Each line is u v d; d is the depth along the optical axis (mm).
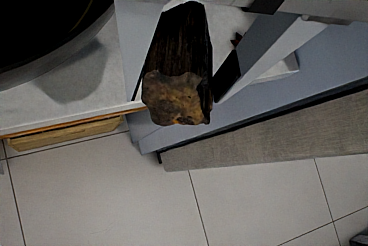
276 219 1366
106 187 1159
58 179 1111
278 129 519
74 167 1135
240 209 1319
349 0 91
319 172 1483
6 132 283
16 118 270
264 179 1380
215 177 1307
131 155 1209
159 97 167
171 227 1212
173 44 168
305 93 385
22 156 1086
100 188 1152
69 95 288
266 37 142
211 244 1253
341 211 1486
